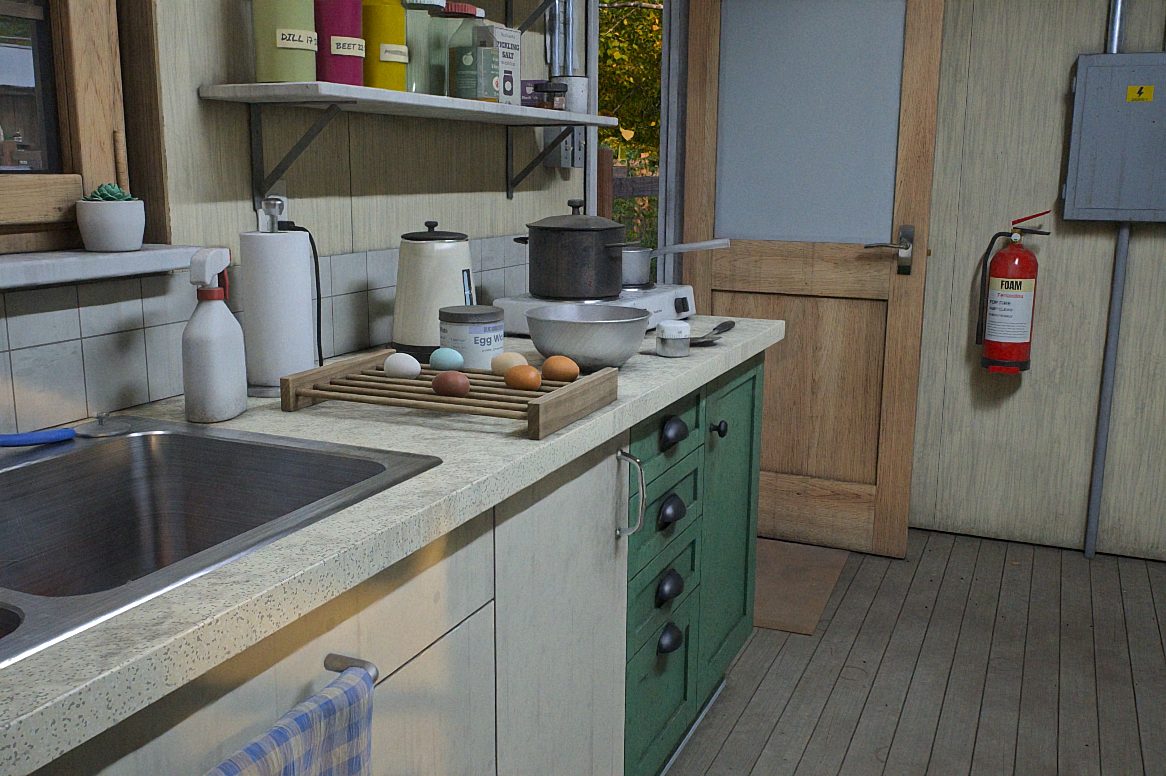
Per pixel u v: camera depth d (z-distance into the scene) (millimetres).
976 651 2846
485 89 2081
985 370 3607
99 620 798
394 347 1887
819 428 3560
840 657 2805
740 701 2566
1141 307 3382
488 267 2414
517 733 1416
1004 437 3621
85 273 1342
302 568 909
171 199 1549
